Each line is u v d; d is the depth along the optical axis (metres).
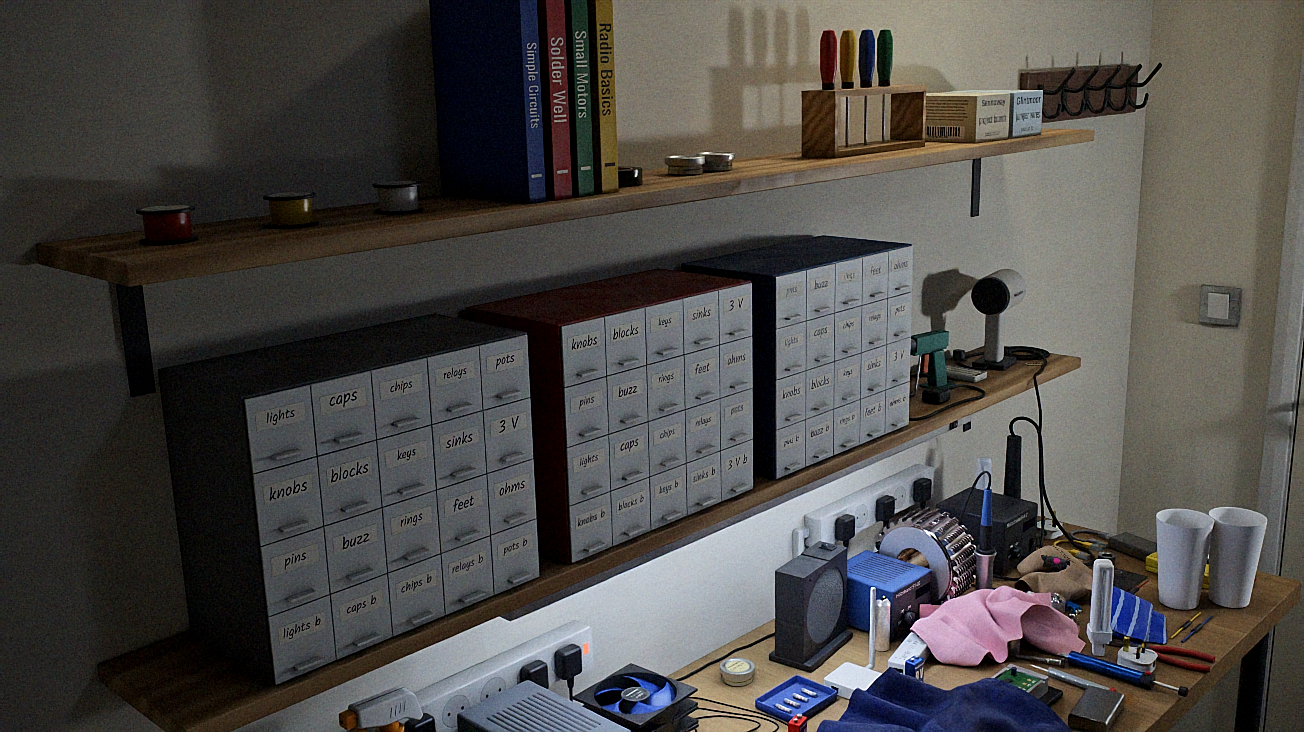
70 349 1.169
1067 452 2.792
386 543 1.244
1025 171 2.456
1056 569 2.122
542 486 1.447
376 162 1.379
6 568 1.157
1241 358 2.778
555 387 1.396
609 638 1.776
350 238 1.150
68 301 1.161
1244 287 2.745
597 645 1.760
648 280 1.625
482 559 1.339
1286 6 2.579
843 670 1.843
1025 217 2.484
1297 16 2.568
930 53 2.148
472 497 1.316
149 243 1.096
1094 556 2.254
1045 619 1.930
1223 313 2.772
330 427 1.177
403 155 1.403
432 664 1.546
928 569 2.017
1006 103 2.031
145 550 1.252
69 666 1.214
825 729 1.686
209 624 1.250
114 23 1.153
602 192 1.404
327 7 1.307
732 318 1.584
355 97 1.348
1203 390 2.851
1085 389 2.811
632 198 1.408
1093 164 2.669
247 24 1.247
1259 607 2.051
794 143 1.912
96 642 1.230
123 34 1.160
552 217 1.326
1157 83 2.791
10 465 1.145
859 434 1.837
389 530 1.244
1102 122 2.669
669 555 1.845
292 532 1.164
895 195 2.135
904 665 1.834
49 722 1.208
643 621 1.825
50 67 1.119
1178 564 2.025
